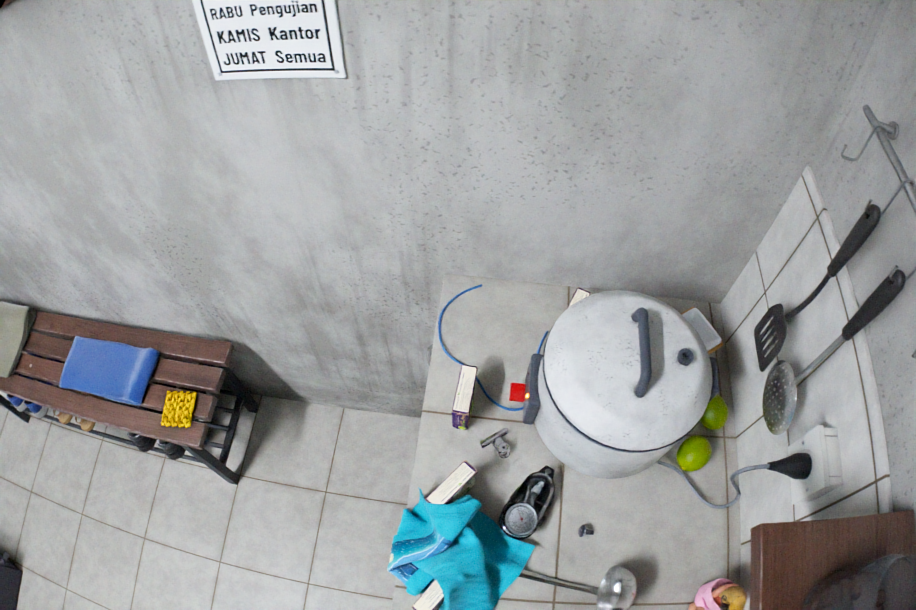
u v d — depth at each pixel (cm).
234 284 122.4
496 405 94.7
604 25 60.9
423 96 74.0
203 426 128.9
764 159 73.9
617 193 85.4
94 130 82.3
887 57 48.9
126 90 74.6
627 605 69.8
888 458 48.0
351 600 147.1
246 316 134.9
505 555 80.4
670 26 59.1
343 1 61.7
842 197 63.8
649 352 70.4
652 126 73.1
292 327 136.7
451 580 71.5
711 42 59.7
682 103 68.8
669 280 102.6
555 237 96.5
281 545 155.1
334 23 64.1
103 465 164.3
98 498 157.5
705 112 69.2
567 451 80.9
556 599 77.1
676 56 62.7
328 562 153.1
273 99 76.3
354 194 92.9
